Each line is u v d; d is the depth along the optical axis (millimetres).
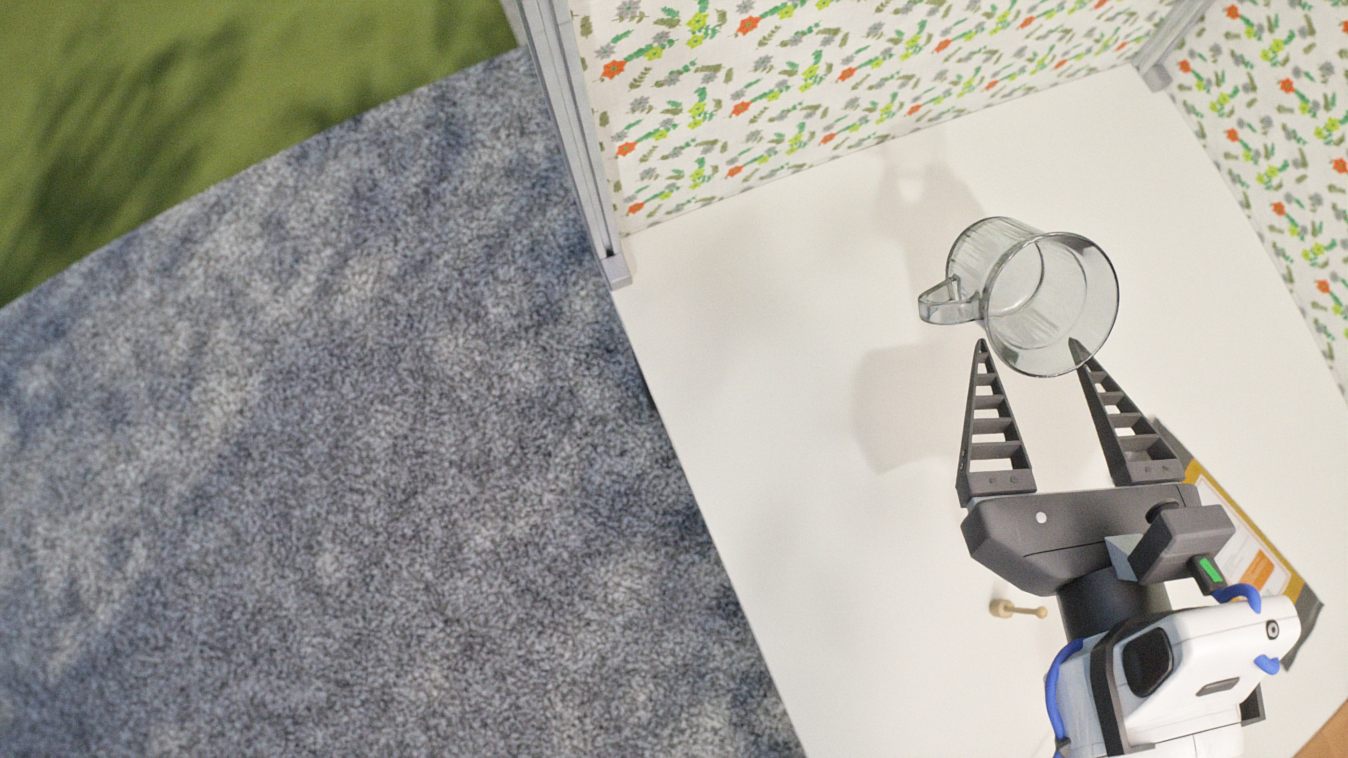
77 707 1329
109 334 1589
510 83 1763
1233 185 842
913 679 693
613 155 662
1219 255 822
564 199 1667
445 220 1656
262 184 1697
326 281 1618
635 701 1367
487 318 1588
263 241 1651
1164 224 834
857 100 742
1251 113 765
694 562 1443
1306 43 644
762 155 778
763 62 615
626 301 806
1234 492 738
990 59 760
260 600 1415
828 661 700
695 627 1407
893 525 737
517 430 1519
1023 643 700
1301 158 717
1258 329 794
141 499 1473
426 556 1446
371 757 1327
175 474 1490
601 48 517
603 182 644
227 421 1525
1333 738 646
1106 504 334
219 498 1476
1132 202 842
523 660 1389
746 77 628
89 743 1307
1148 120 878
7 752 1286
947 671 694
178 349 1575
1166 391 773
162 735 1322
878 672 696
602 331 1577
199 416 1529
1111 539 311
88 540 1443
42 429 1519
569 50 465
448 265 1624
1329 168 682
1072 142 866
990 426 379
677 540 1455
